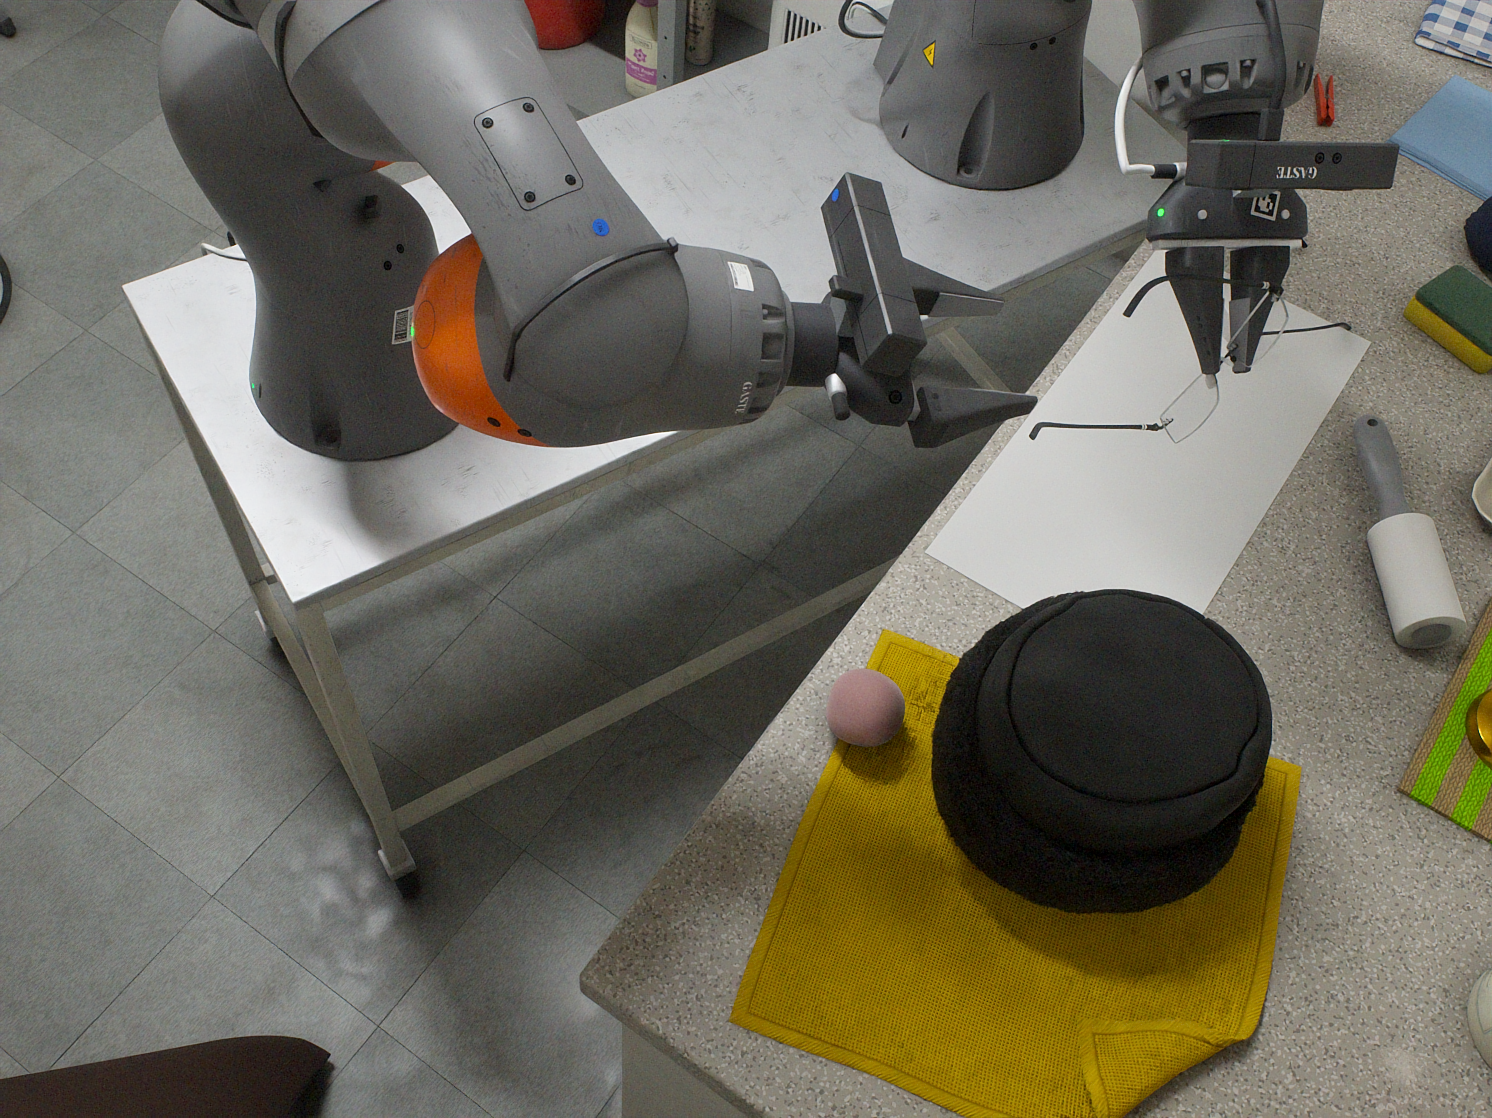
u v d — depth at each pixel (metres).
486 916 1.967
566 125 0.737
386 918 1.961
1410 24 1.609
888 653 1.163
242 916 1.957
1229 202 0.904
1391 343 1.359
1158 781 0.959
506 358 0.751
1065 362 1.335
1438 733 1.138
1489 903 1.070
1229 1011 1.019
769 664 2.189
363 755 1.626
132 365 2.452
